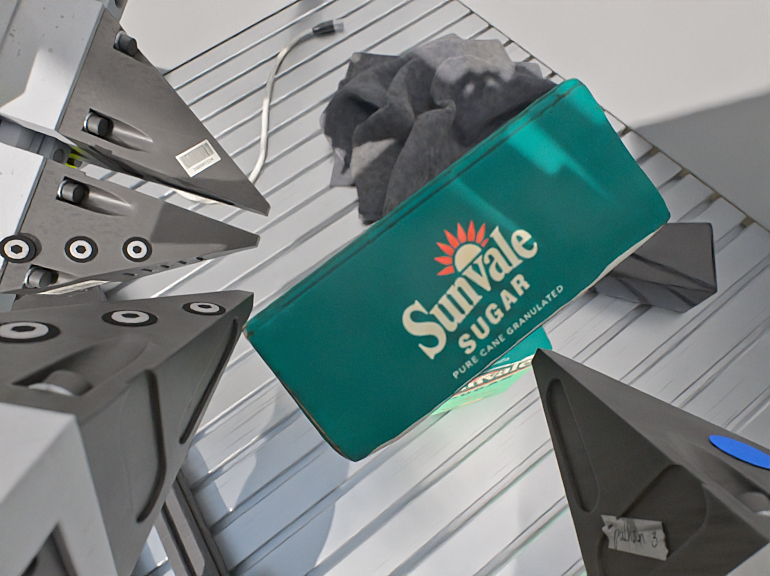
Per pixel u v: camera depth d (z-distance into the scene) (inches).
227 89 25.35
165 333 2.70
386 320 3.34
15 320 2.43
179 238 5.59
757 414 16.01
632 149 21.07
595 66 21.16
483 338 3.42
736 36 15.55
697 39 16.67
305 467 16.77
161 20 24.14
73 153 5.95
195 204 22.28
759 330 17.63
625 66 19.84
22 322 2.41
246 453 17.63
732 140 17.80
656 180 20.27
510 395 17.10
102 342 2.39
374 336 3.34
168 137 5.45
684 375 16.78
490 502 15.76
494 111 20.43
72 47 4.91
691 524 2.26
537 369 4.26
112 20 5.08
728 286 17.98
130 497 2.24
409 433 17.34
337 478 16.50
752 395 16.27
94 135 5.24
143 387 2.21
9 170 4.74
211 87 25.55
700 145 19.07
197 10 24.86
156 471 2.62
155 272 6.10
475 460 16.29
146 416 2.32
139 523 2.43
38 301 19.20
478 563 15.00
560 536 15.09
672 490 2.42
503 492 15.82
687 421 3.11
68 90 4.88
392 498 16.05
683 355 17.07
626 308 18.02
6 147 4.75
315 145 23.06
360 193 20.48
